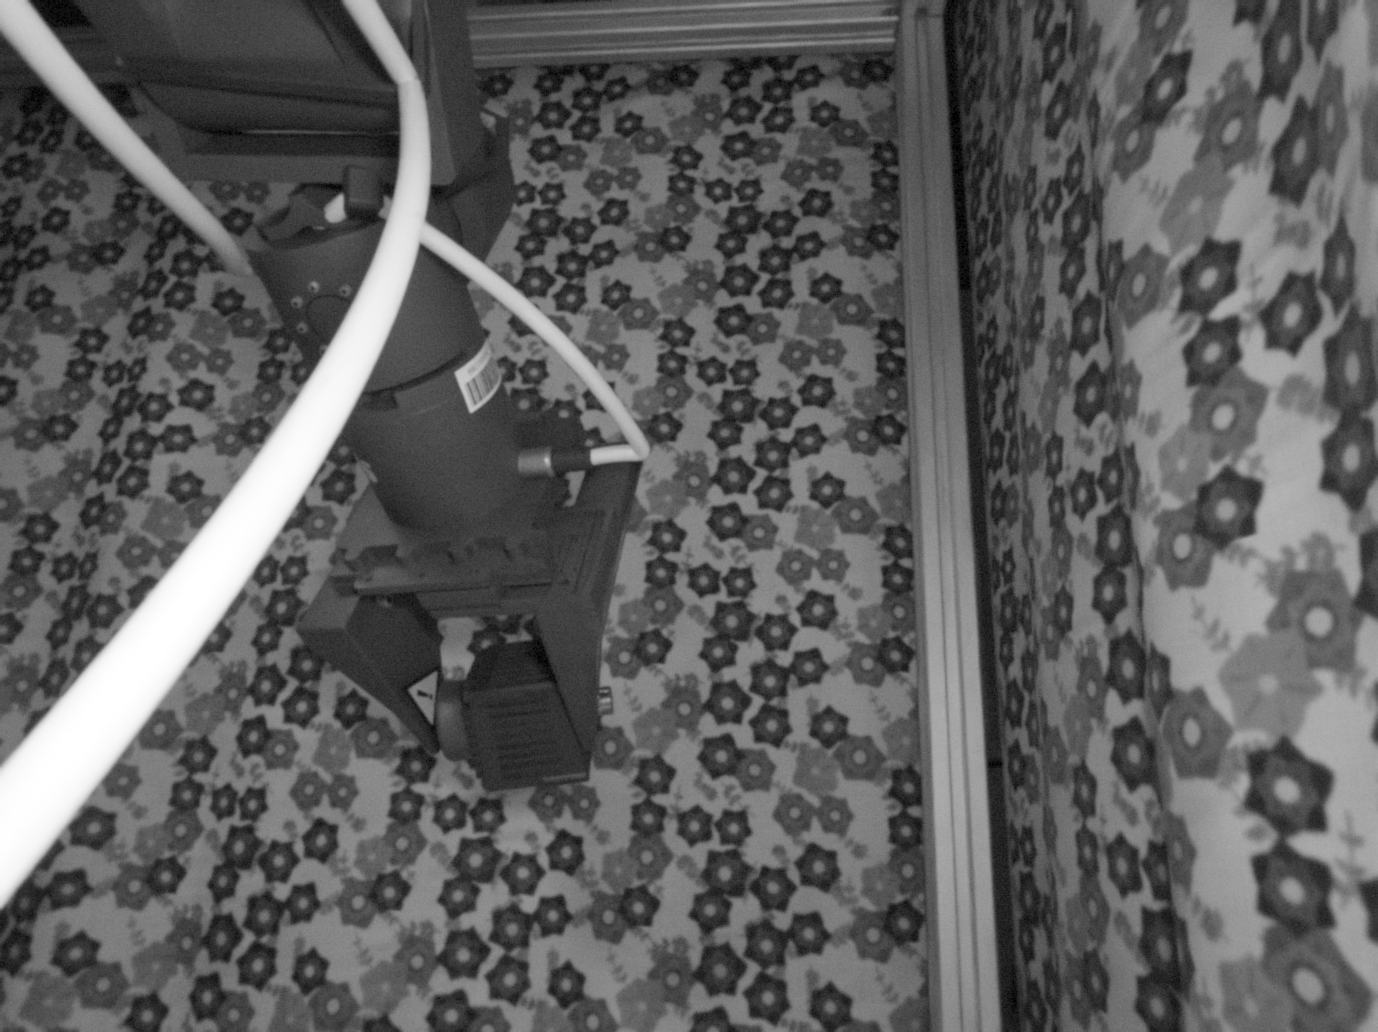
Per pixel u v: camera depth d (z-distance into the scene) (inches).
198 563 3.01
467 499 11.76
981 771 18.12
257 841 20.78
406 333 10.28
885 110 25.57
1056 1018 15.83
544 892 20.21
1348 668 8.13
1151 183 11.53
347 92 8.16
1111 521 13.75
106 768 2.53
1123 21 12.51
